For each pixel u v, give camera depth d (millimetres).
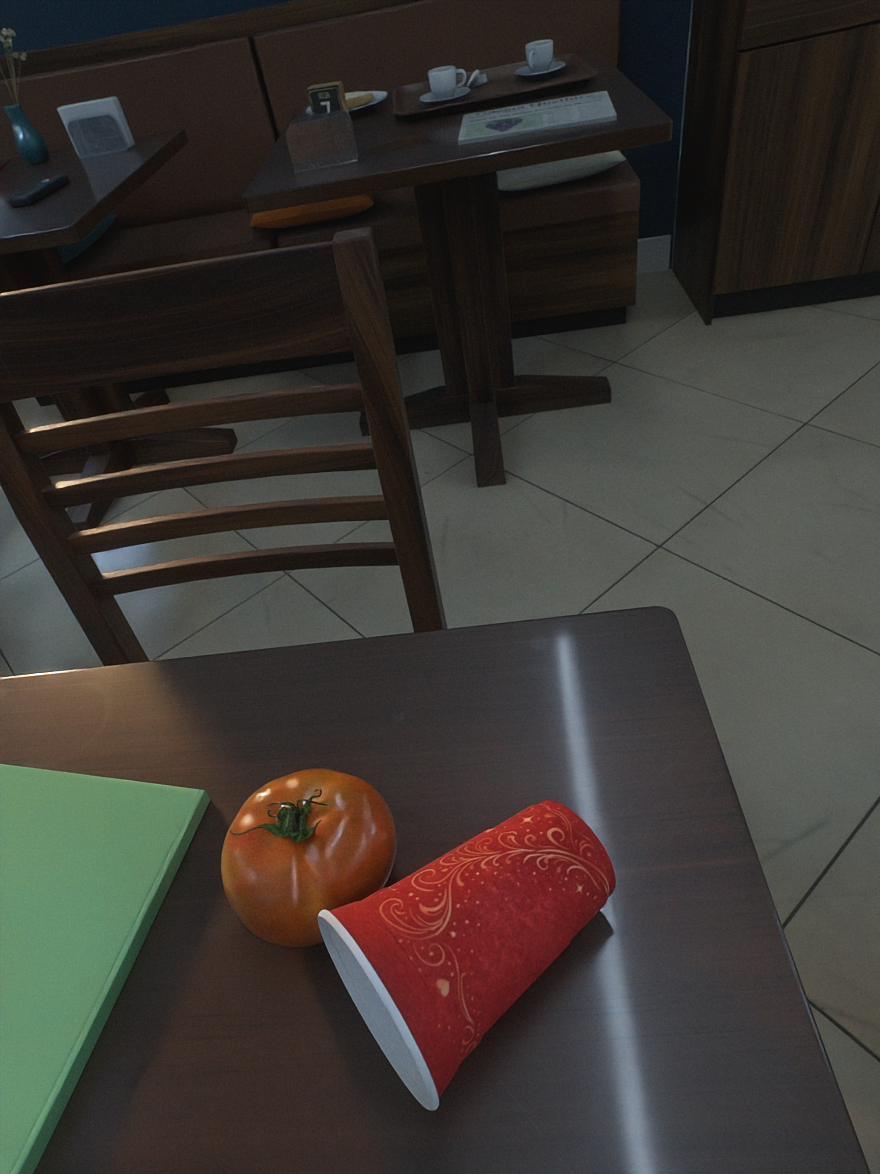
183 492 2026
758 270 2115
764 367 2028
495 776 383
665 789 363
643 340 2247
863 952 958
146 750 432
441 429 2052
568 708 407
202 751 425
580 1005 300
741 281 2137
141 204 2369
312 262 603
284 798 326
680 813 353
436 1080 247
